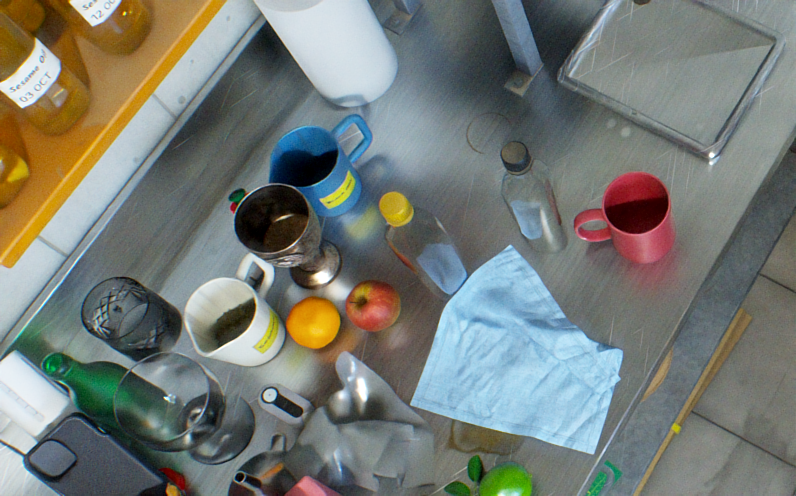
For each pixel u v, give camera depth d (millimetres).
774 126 1637
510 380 1503
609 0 1684
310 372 1511
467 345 1524
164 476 1419
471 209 1590
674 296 1552
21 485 1458
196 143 1566
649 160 1618
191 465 1469
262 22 1581
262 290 1519
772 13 1698
